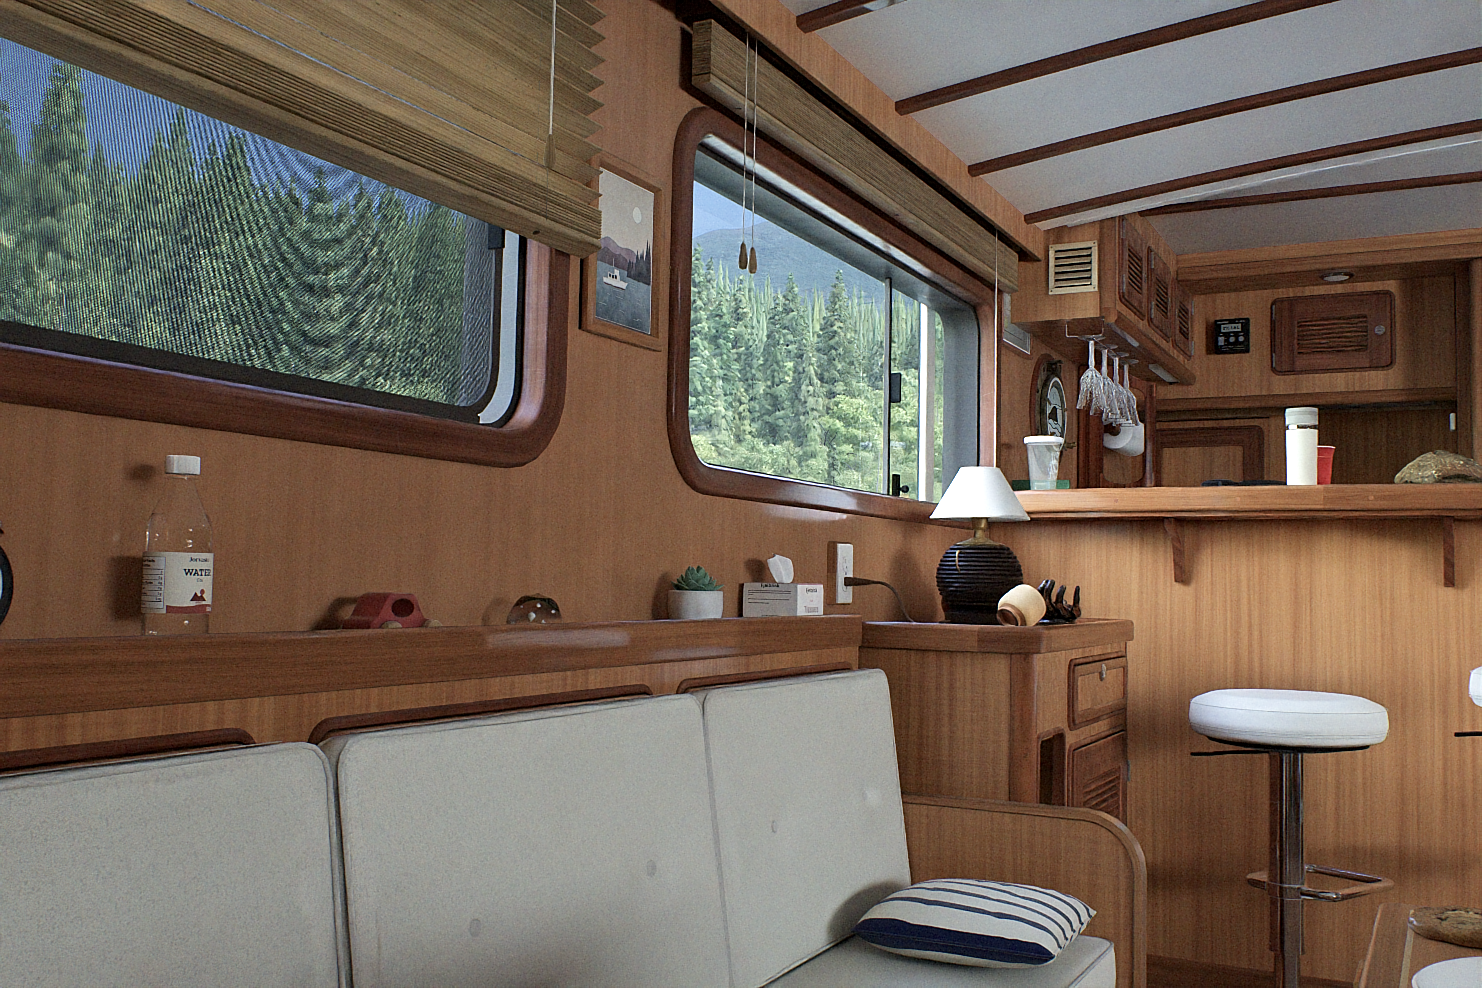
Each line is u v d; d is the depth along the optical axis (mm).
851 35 2363
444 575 1617
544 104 1723
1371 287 4350
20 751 993
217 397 1303
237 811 1087
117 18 1156
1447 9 2419
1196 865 3201
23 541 1141
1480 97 2855
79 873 955
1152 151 3080
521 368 1805
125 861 989
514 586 1737
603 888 1500
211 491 1315
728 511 2249
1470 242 3979
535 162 1814
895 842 2267
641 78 2023
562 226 1736
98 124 1254
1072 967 1975
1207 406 4556
